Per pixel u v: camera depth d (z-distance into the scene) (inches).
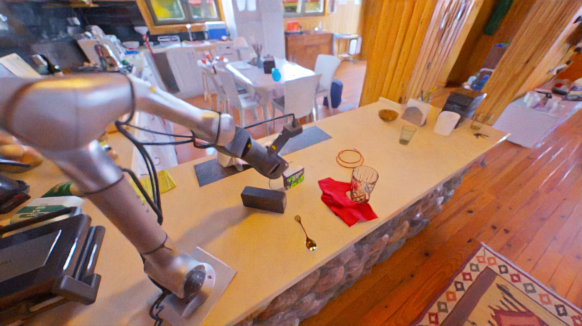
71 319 17.17
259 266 20.32
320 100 144.76
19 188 27.75
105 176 9.45
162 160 60.50
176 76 141.40
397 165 32.28
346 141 38.16
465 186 75.36
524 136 91.96
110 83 8.43
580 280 49.59
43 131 6.80
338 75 193.15
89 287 17.47
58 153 8.32
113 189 9.74
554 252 55.18
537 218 63.78
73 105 7.26
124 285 19.19
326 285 32.70
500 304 45.92
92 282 18.07
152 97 10.38
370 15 215.20
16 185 28.46
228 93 94.58
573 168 81.87
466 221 63.51
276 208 24.86
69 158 8.58
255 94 83.97
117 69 73.02
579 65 114.67
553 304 45.70
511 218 64.00
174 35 144.75
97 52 68.96
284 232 23.28
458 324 43.29
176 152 95.00
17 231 24.16
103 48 68.94
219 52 147.07
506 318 43.88
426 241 58.56
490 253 55.20
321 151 35.78
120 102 8.80
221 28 147.45
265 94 83.30
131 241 11.86
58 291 15.03
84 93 7.52
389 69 47.99
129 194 10.56
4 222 25.23
